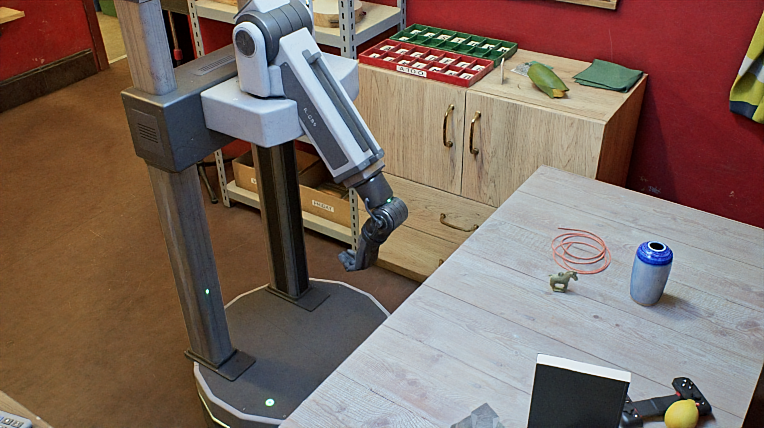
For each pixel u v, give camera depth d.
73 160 3.584
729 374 1.346
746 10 1.951
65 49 4.317
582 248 1.689
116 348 2.452
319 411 1.295
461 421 1.225
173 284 2.737
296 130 1.567
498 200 2.249
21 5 4.005
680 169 2.281
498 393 1.320
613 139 2.054
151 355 2.419
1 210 3.208
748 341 1.418
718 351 1.397
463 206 2.343
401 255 2.631
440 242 2.484
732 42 2.011
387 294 2.658
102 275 2.794
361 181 1.548
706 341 1.421
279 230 2.114
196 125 1.603
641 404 1.270
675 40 2.095
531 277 1.602
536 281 1.590
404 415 1.282
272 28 1.460
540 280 1.593
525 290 1.565
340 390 1.335
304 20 1.529
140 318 2.578
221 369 2.007
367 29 2.400
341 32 2.326
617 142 2.111
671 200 2.351
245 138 1.565
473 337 1.446
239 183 3.121
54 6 4.174
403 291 2.670
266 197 2.072
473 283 1.589
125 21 1.488
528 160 2.111
